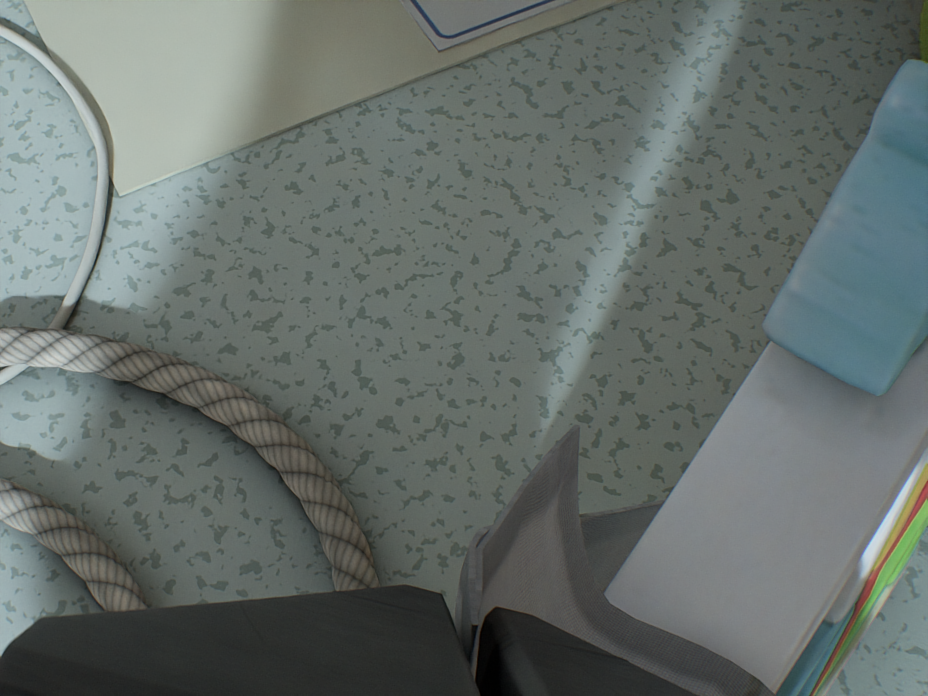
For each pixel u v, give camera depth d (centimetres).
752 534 15.7
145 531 38.0
